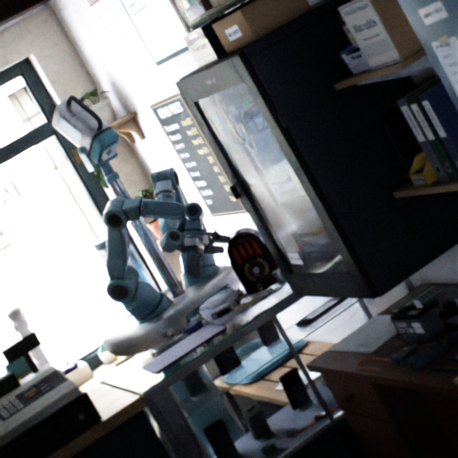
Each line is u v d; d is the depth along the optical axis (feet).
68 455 13.418
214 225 20.234
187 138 19.048
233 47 12.971
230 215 19.373
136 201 15.699
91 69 21.471
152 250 16.751
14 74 21.587
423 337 12.829
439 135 11.348
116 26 19.341
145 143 21.056
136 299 16.314
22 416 13.534
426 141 11.594
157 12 17.531
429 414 13.320
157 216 15.667
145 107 20.136
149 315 16.383
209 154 18.609
